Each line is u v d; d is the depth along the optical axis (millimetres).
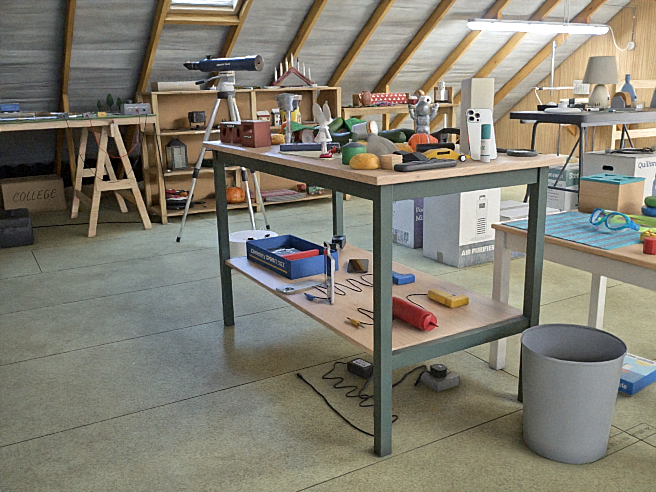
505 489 1510
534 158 1700
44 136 5435
